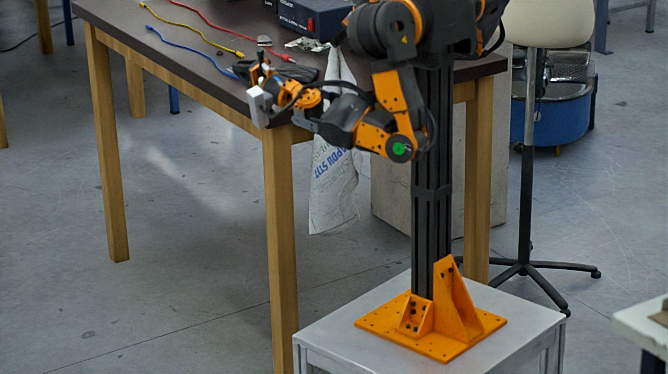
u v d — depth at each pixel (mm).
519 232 3791
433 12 2343
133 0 3734
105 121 3854
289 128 2885
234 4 3666
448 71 2470
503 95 4039
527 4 3379
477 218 3307
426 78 2446
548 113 4626
